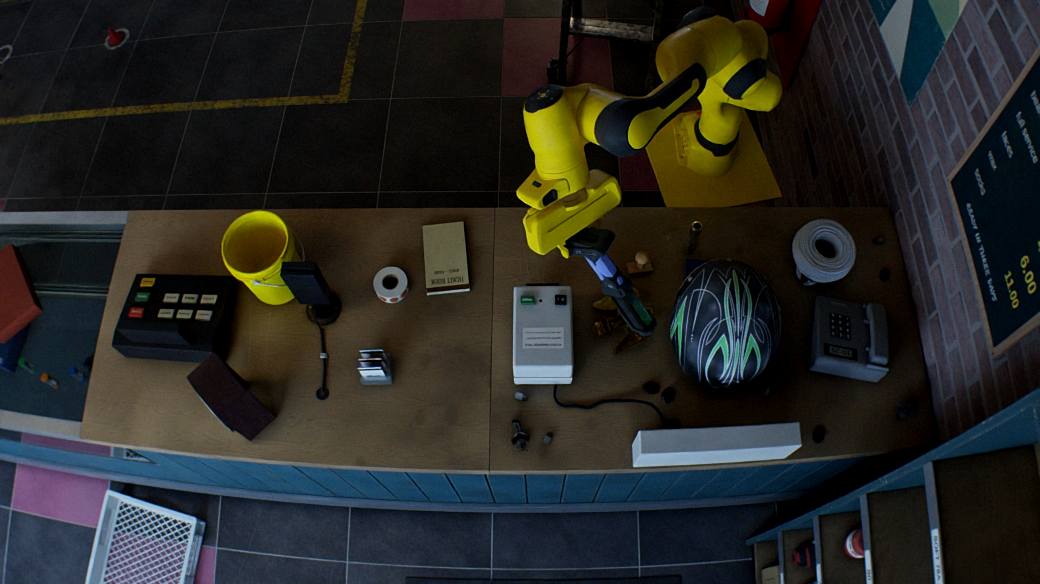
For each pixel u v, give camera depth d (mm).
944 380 1632
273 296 1793
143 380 1734
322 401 1719
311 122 3322
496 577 2366
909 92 1822
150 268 1895
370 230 1949
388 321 1822
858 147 2199
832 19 2359
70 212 1989
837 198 2387
